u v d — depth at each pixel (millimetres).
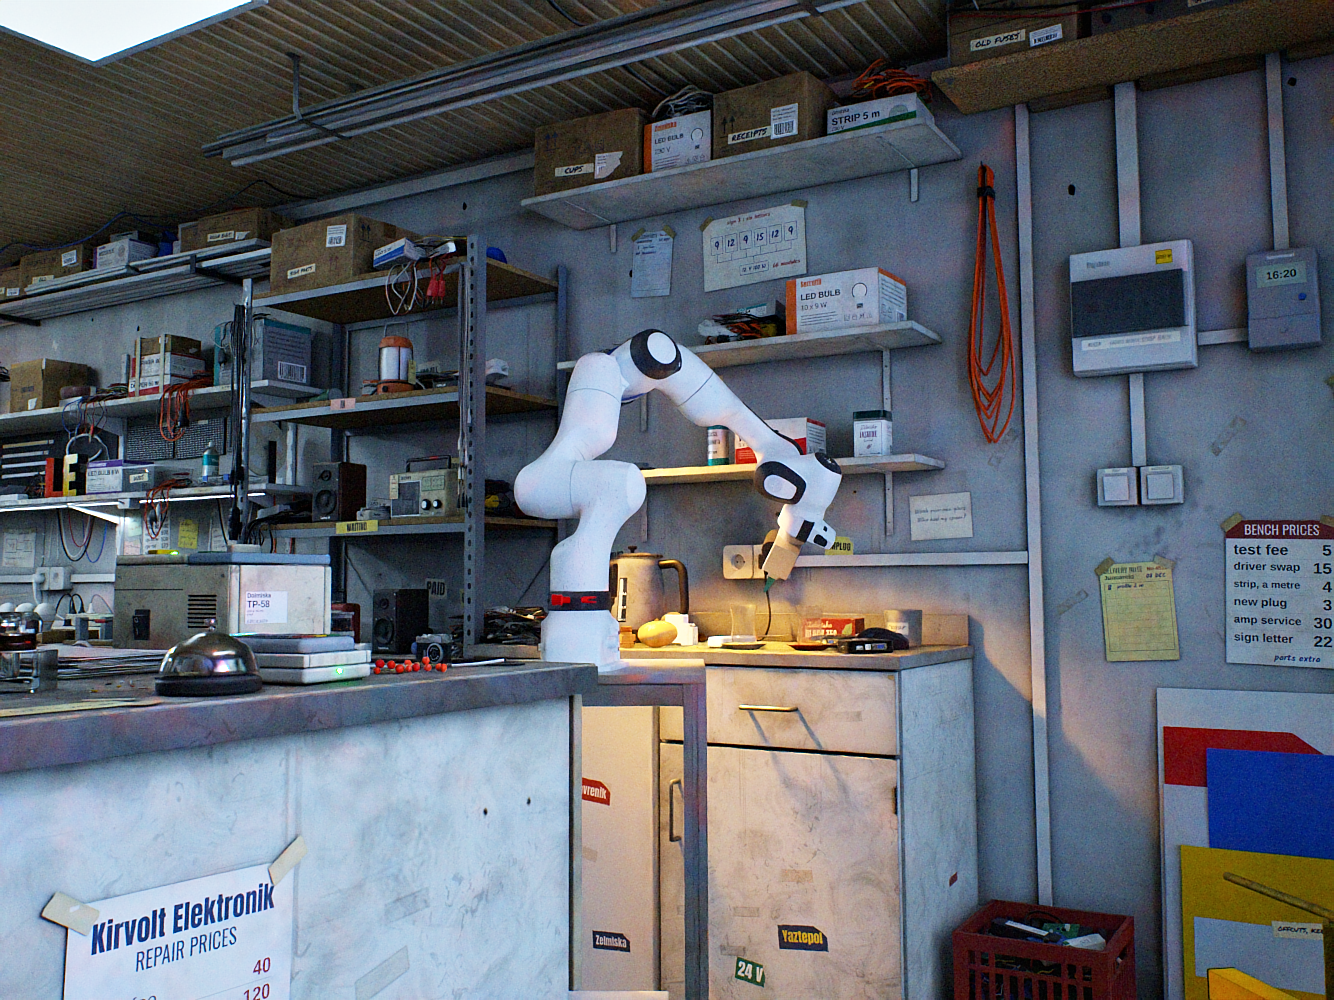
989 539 2838
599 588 2286
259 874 1025
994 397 2795
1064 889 2699
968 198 2921
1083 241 2776
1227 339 2591
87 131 3478
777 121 2927
